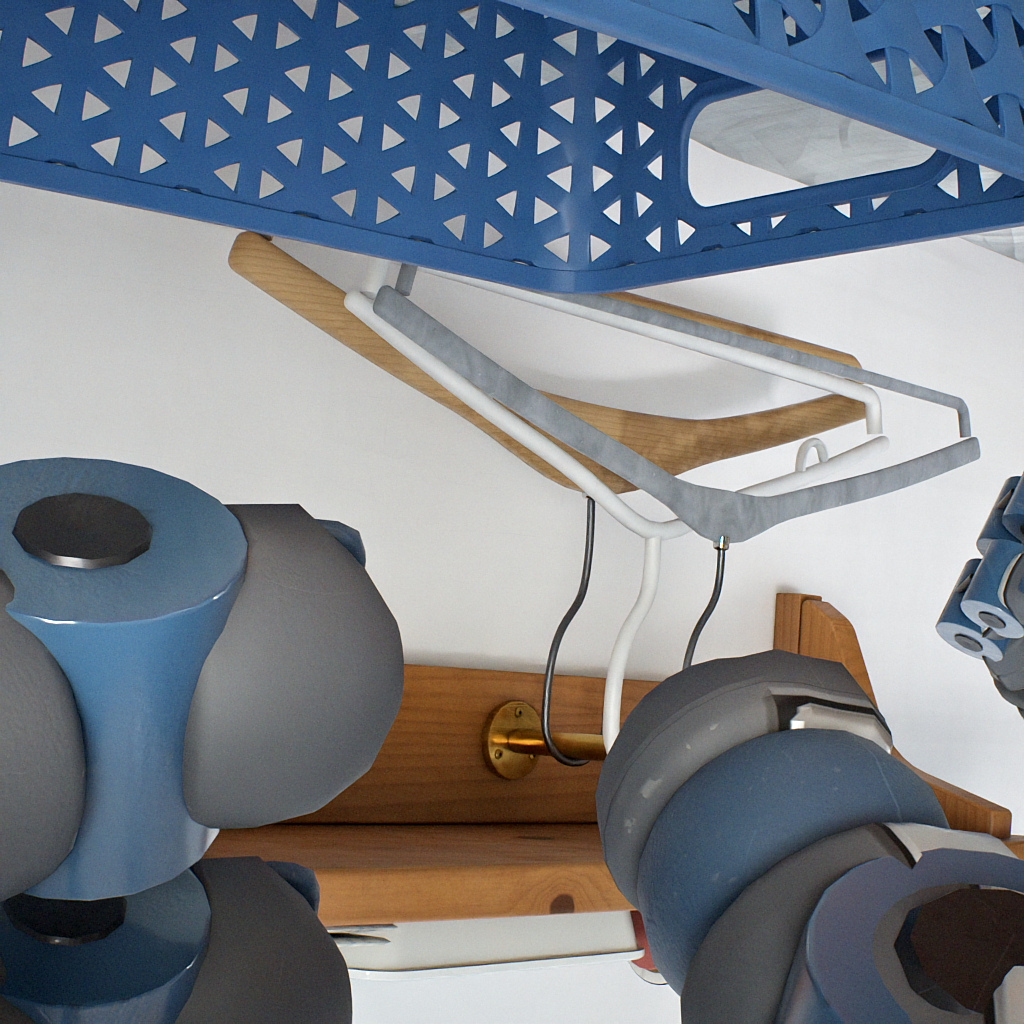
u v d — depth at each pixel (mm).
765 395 1143
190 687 122
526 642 1000
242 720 123
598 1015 1033
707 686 150
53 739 115
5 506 126
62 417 810
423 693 924
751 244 539
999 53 422
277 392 890
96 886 125
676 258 563
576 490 940
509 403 793
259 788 125
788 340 1040
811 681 151
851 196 511
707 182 1110
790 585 1156
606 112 1051
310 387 904
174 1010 135
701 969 132
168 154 517
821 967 117
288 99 539
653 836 144
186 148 520
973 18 417
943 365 1280
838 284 1197
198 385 859
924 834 132
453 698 937
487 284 828
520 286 588
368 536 927
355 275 924
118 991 131
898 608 1236
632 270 578
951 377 1287
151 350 842
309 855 727
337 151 549
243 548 126
